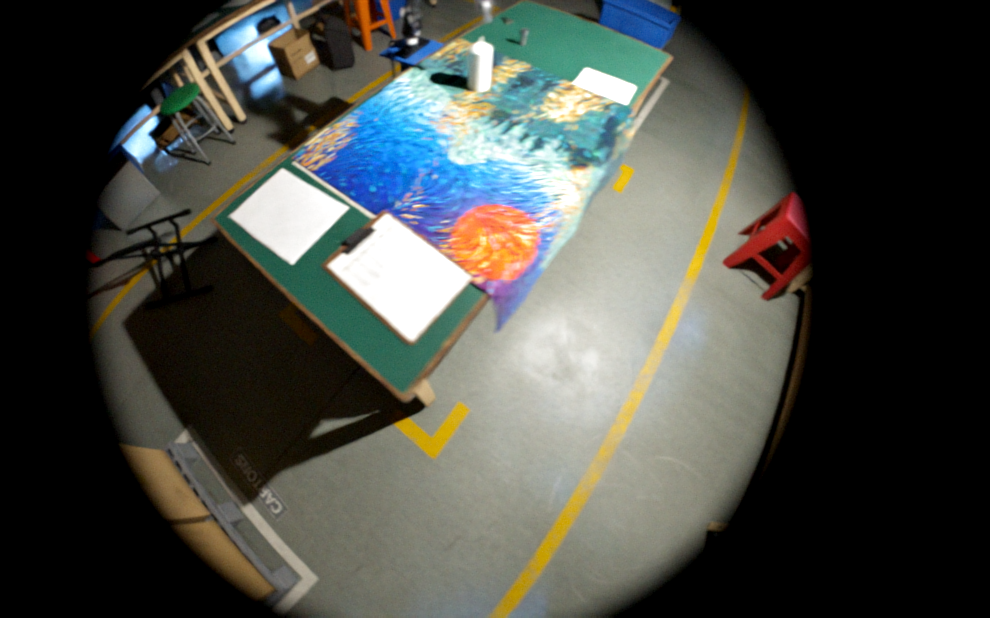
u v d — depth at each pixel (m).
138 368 1.443
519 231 0.821
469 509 1.188
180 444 1.219
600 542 1.114
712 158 1.979
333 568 1.097
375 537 1.149
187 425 1.328
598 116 1.018
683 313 1.509
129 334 1.524
